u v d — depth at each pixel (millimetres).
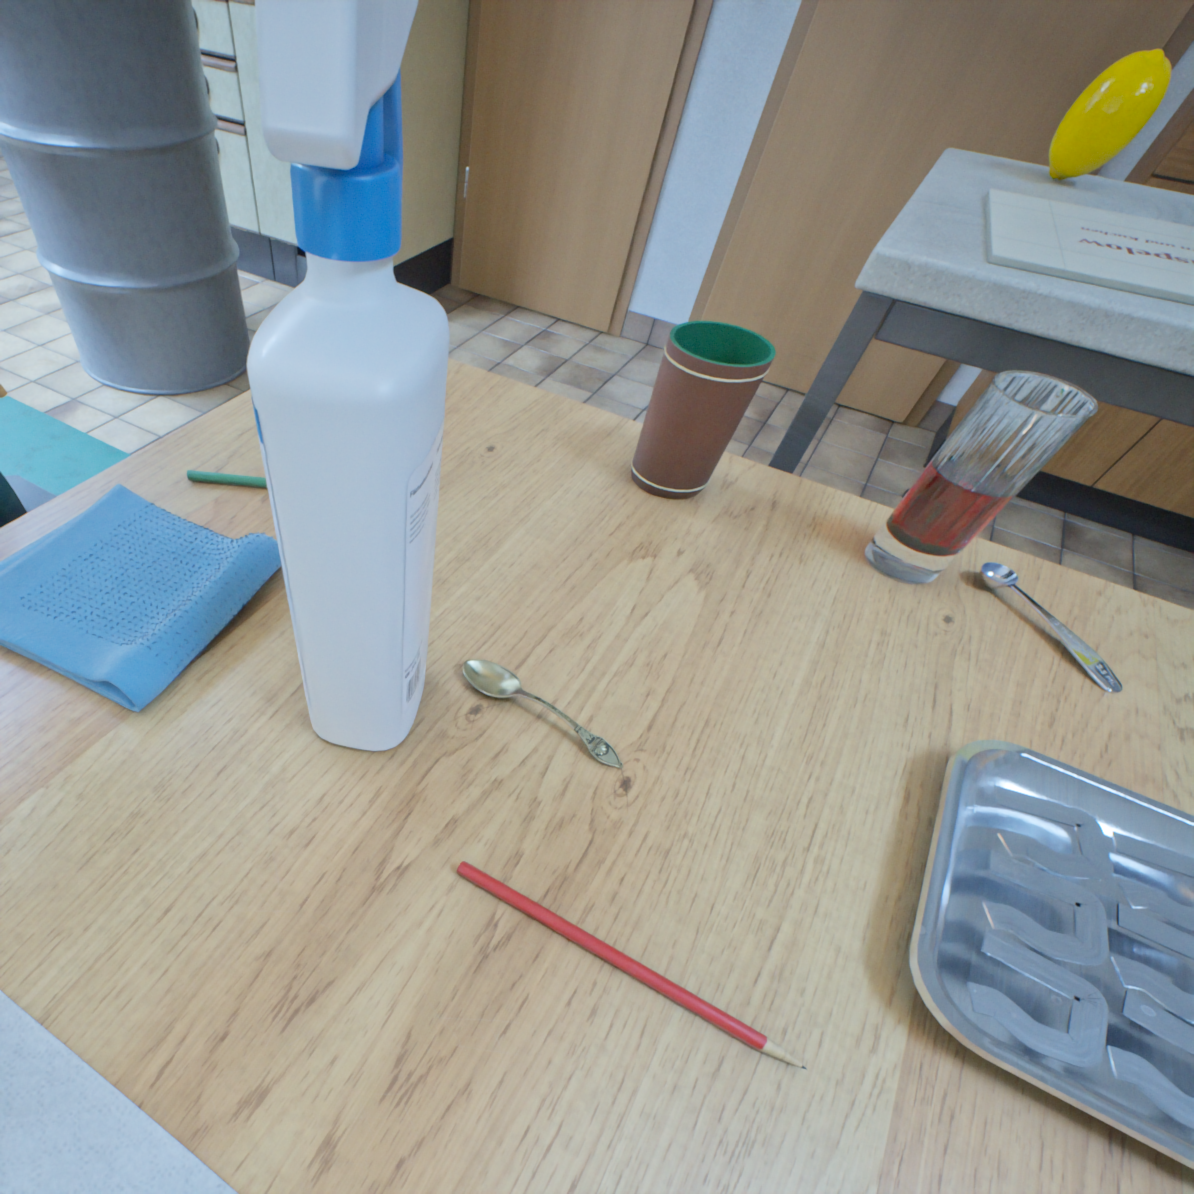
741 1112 234
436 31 1907
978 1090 243
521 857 288
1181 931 273
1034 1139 235
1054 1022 259
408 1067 237
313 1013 245
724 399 393
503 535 422
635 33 1809
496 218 2316
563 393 2125
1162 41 1405
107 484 429
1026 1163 230
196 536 388
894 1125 235
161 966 252
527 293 2442
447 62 2002
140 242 1655
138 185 1568
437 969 258
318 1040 240
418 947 262
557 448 488
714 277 2122
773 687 358
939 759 335
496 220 2321
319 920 266
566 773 316
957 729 348
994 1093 243
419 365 174
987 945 265
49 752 306
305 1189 214
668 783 316
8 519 519
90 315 1805
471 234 2396
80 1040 235
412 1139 224
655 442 432
